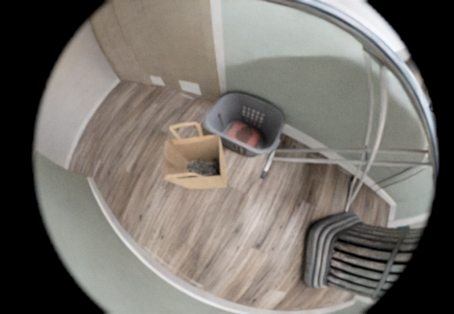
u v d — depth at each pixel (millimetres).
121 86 1352
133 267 377
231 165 849
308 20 216
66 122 597
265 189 790
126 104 1136
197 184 615
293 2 81
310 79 472
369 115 276
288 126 856
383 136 372
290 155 874
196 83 919
